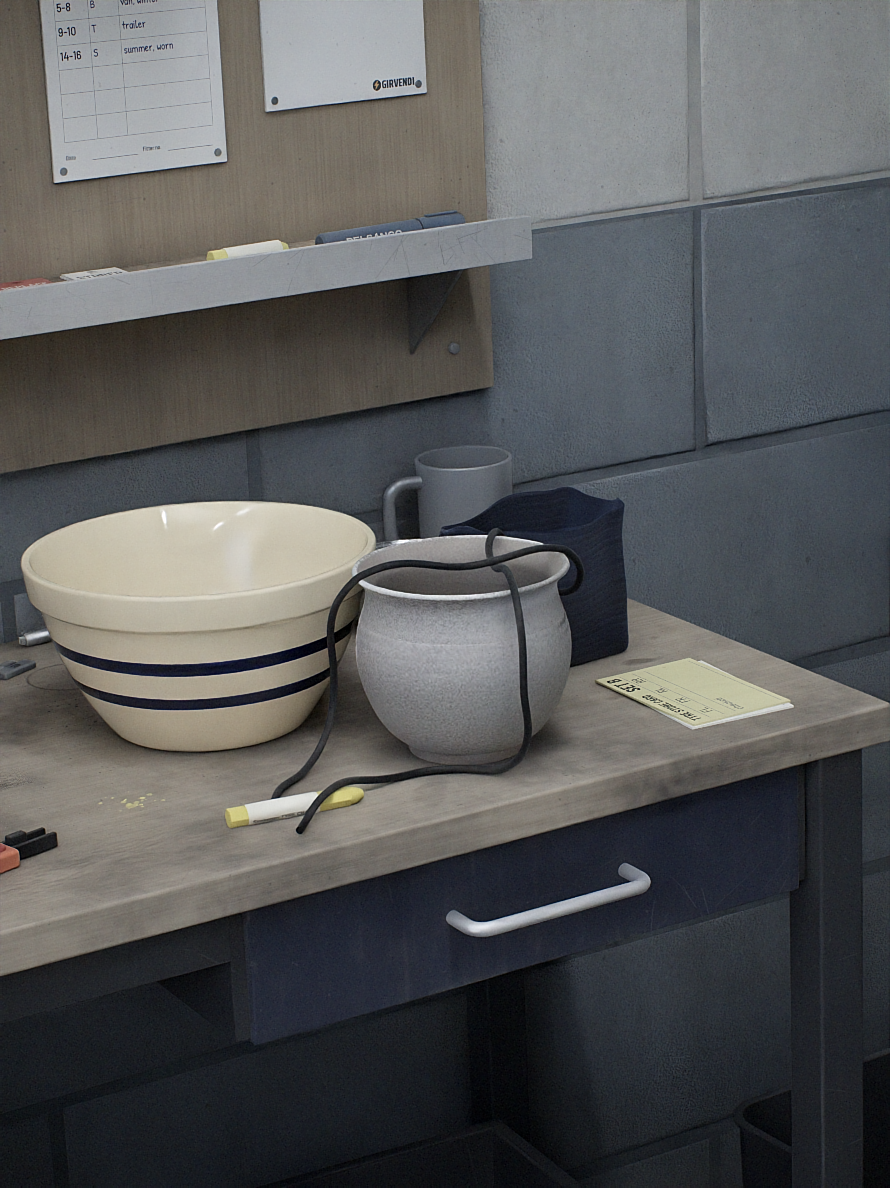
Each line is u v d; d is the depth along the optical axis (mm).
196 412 2384
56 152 2266
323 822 1949
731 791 2108
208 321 2371
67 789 2029
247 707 2058
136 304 2207
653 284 2614
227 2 2316
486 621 1987
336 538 2182
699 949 2818
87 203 2293
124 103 2286
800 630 2793
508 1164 2528
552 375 2580
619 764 2031
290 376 2421
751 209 2651
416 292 2446
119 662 2037
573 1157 2795
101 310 2194
